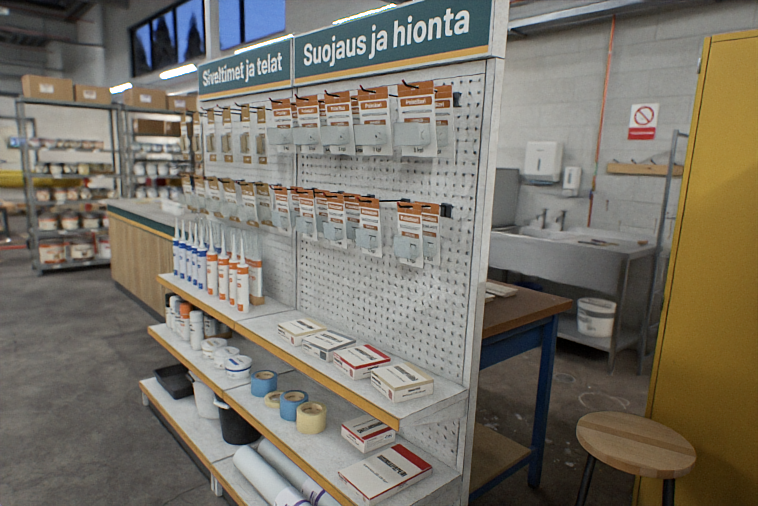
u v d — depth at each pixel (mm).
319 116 1723
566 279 3683
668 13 3609
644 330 3489
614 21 3832
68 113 12257
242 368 2207
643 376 3536
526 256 3918
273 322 2089
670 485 1389
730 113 1597
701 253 1700
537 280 4649
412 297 1690
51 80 5467
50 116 12026
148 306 4494
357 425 1778
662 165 3715
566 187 4239
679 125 3631
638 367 3547
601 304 3769
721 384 1696
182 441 2487
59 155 12285
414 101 1374
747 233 1596
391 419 1367
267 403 1985
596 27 4002
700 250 1701
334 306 2045
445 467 1635
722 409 1701
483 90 1386
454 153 1410
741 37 1555
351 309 1959
